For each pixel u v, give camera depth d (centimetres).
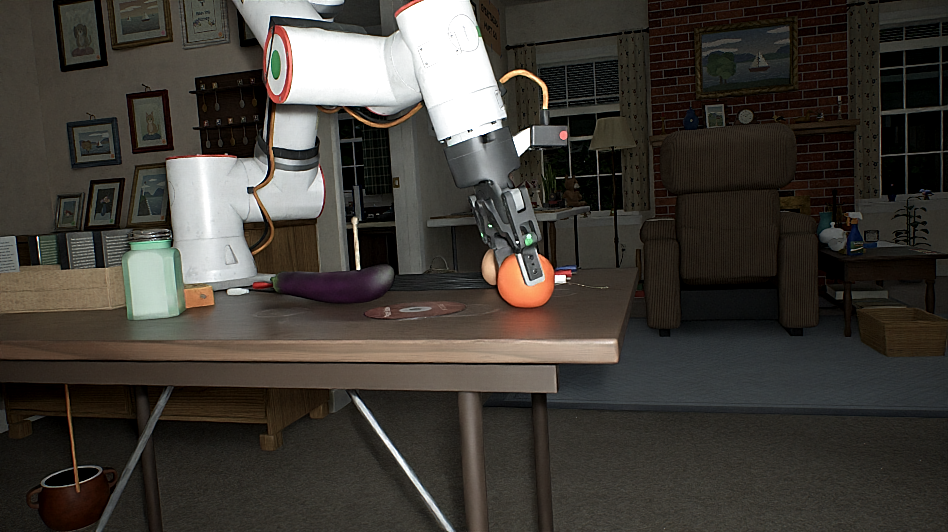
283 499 193.5
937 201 536.8
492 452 220.0
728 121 544.4
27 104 291.7
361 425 255.6
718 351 334.8
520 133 72.0
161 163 272.8
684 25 555.7
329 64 69.6
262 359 65.2
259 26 75.3
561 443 224.3
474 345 59.2
